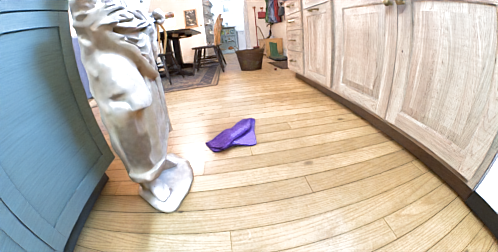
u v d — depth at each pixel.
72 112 0.381
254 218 0.449
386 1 0.445
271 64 2.874
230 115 1.092
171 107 1.320
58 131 0.315
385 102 0.638
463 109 0.304
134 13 0.324
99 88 0.325
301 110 1.089
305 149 0.727
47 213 0.201
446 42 0.309
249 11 4.256
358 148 0.695
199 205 0.495
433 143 0.424
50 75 0.281
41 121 0.252
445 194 0.383
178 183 0.565
